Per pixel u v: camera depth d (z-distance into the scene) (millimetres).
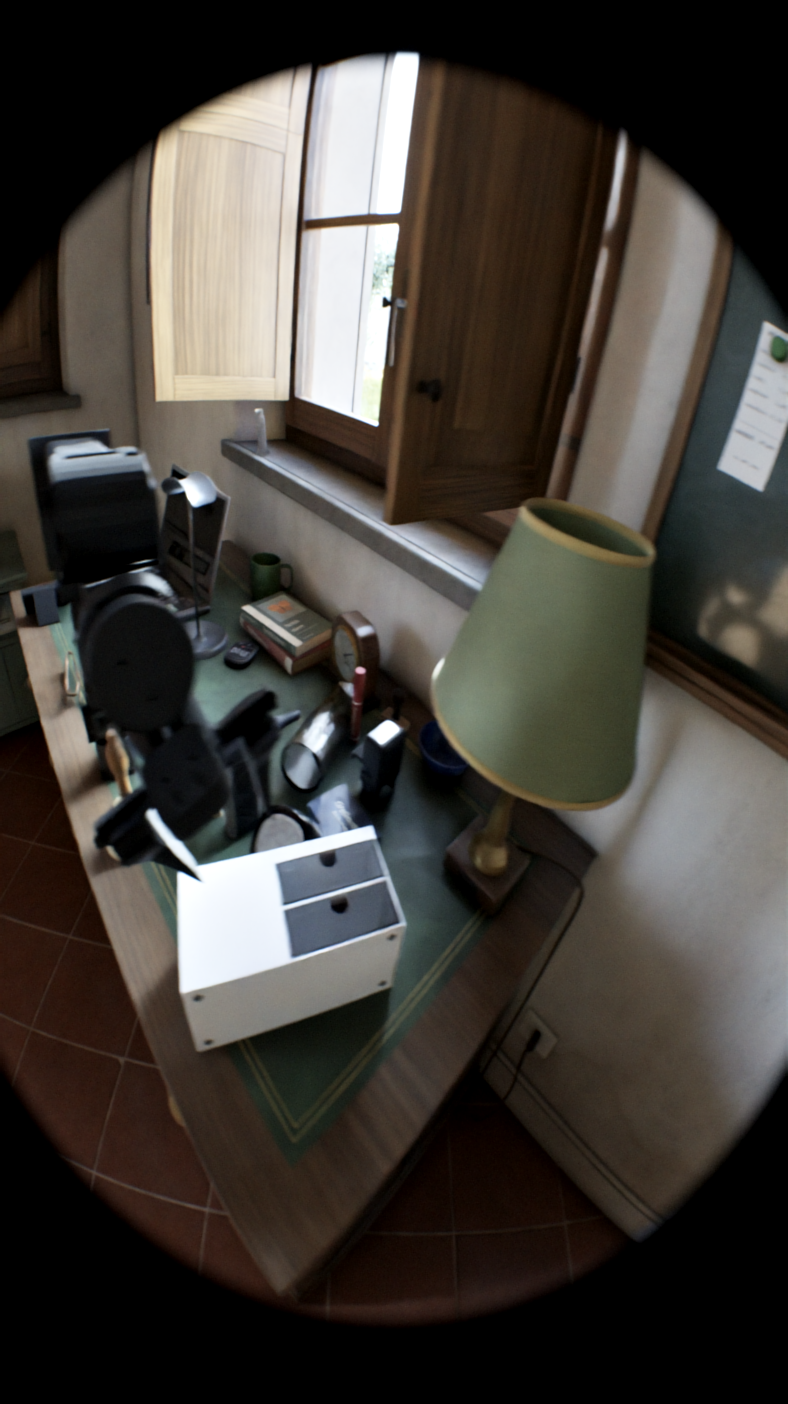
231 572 1300
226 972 417
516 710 444
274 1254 340
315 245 1203
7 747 1680
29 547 1810
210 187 912
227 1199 365
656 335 514
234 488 1405
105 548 268
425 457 572
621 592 405
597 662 417
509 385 625
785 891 547
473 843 671
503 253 516
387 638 1039
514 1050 1066
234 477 1388
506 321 568
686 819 638
